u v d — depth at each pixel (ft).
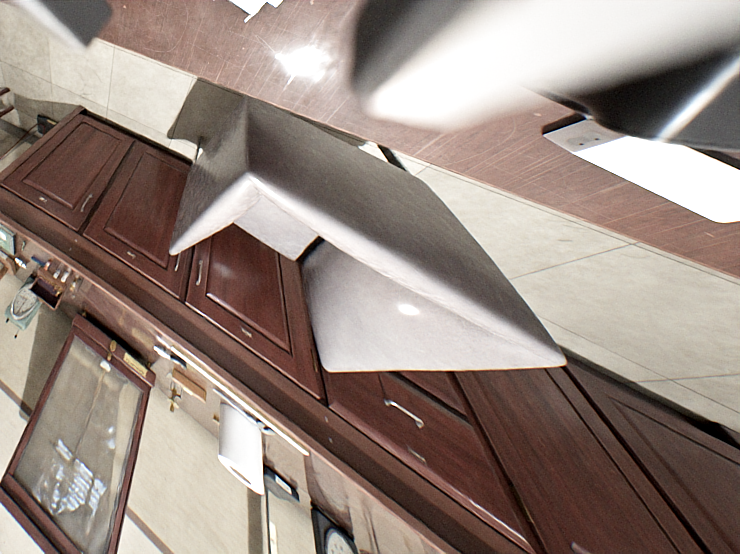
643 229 0.805
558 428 3.332
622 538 2.793
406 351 2.250
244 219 3.405
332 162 2.479
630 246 3.266
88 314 4.113
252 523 3.636
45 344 4.438
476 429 3.180
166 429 4.027
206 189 2.754
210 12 0.977
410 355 2.238
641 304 3.516
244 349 3.177
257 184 2.027
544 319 4.094
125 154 5.234
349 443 2.822
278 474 3.492
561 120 0.752
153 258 3.708
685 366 3.670
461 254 2.073
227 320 3.324
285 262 4.087
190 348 3.032
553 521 2.764
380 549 3.065
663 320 3.511
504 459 3.007
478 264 2.055
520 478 2.929
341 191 2.182
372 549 3.177
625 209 0.797
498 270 2.090
